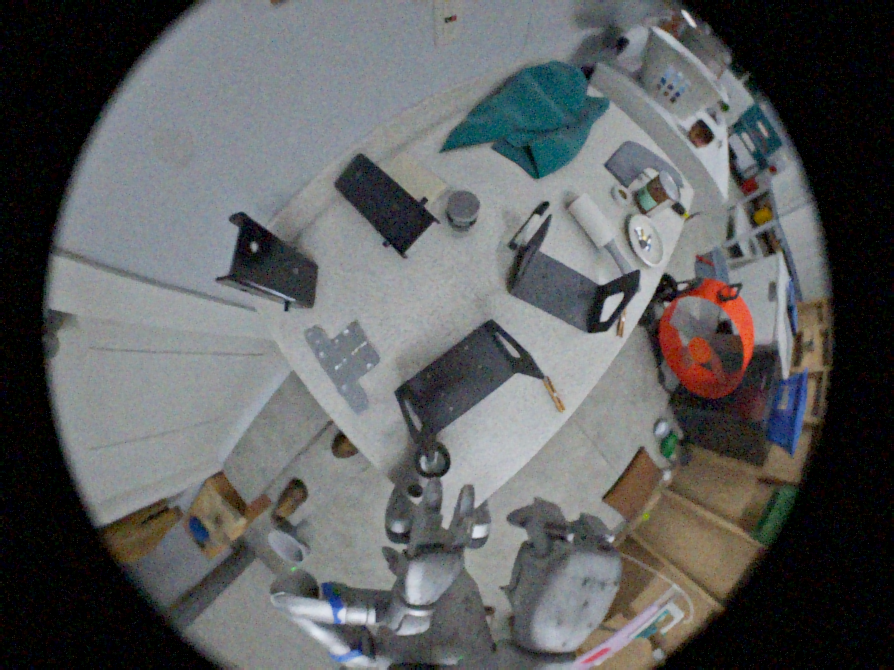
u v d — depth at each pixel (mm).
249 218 229
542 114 409
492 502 1221
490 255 429
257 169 268
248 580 867
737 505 436
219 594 547
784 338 432
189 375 452
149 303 210
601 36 386
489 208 438
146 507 324
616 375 1279
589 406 1266
